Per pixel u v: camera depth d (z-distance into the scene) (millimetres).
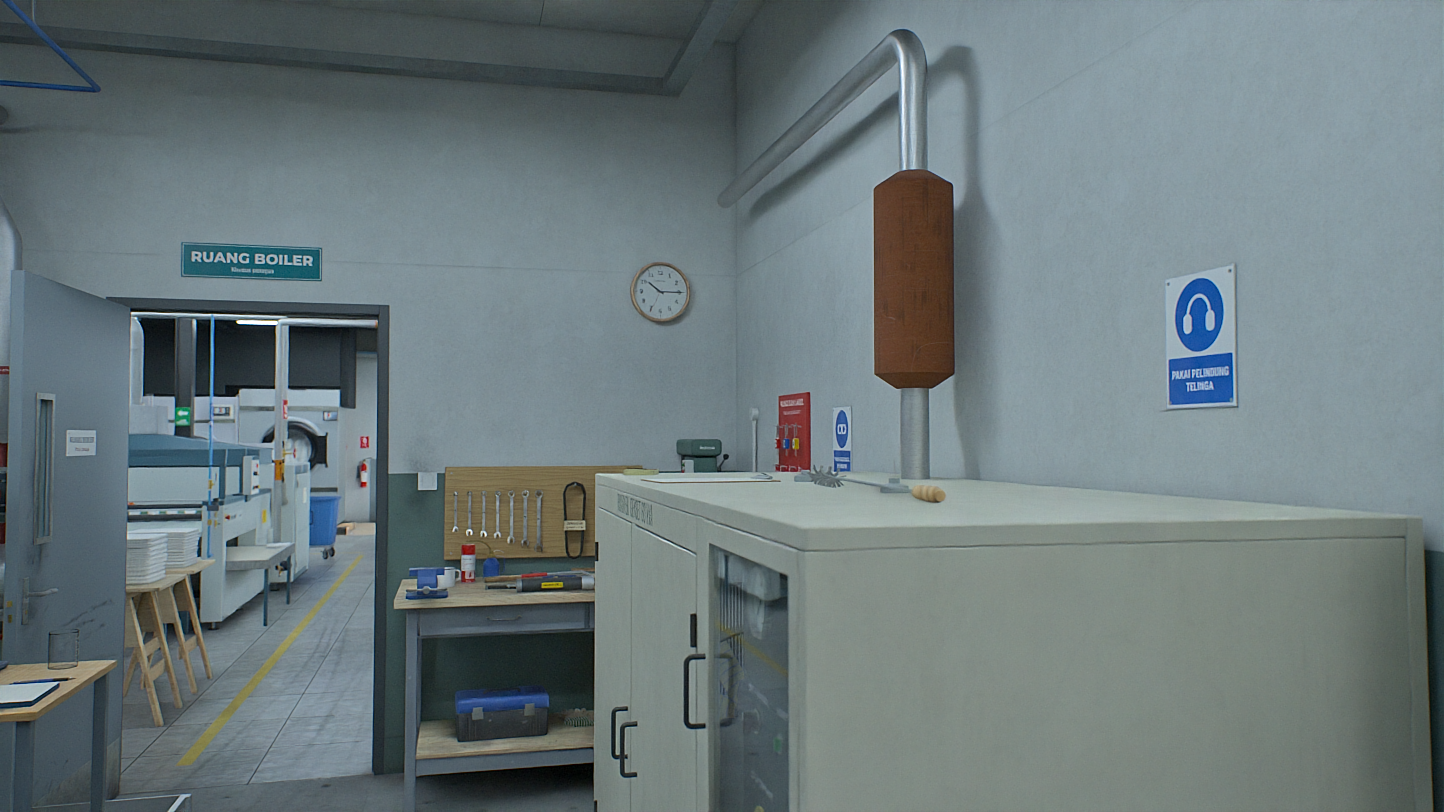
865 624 1394
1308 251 1837
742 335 5482
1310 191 1835
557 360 5390
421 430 5230
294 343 17931
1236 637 1518
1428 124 1619
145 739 5781
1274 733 1527
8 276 4593
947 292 2963
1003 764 1431
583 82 5365
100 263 4935
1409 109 1650
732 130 5638
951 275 2985
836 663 1383
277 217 5112
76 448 4322
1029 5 2738
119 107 4974
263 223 5097
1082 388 2488
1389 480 1678
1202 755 1500
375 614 5196
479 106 5344
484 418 5300
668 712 2254
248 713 6300
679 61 5055
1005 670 1437
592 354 5432
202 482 11287
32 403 3930
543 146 5409
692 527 2045
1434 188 1607
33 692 2635
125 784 5036
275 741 5713
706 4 4496
